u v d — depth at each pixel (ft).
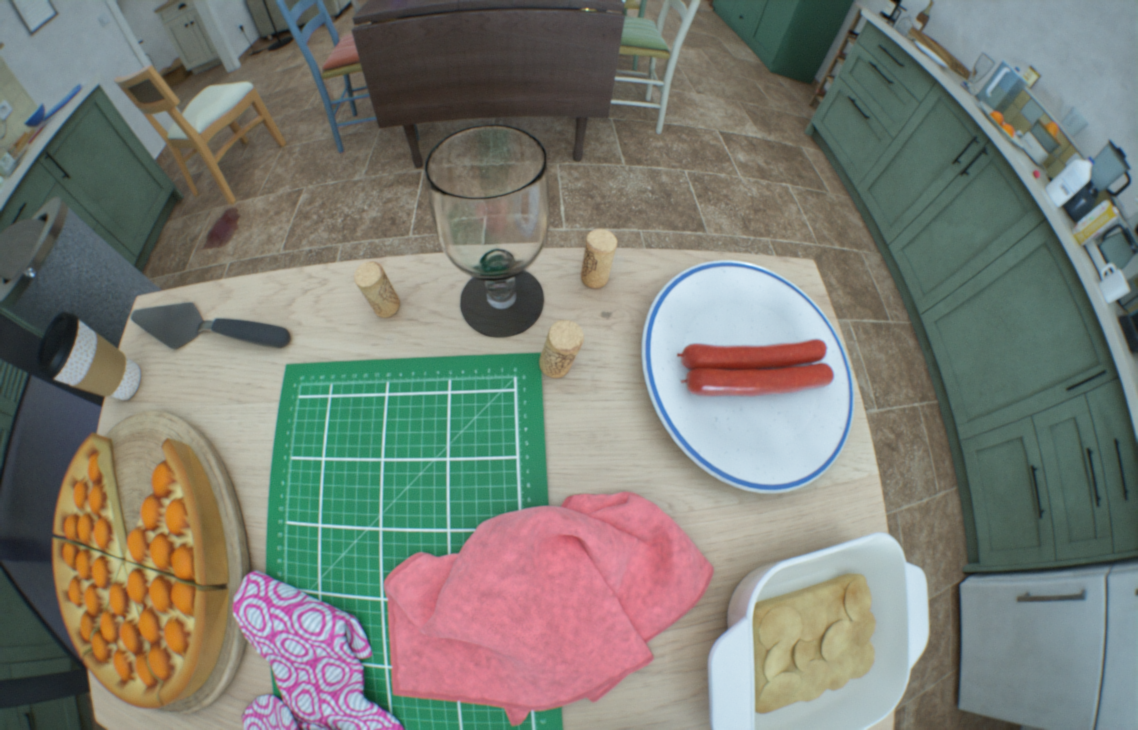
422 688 0.671
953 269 3.674
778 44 6.731
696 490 0.888
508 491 0.861
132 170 3.660
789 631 0.654
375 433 0.891
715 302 1.053
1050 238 2.082
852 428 0.965
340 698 0.593
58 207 1.646
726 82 6.893
